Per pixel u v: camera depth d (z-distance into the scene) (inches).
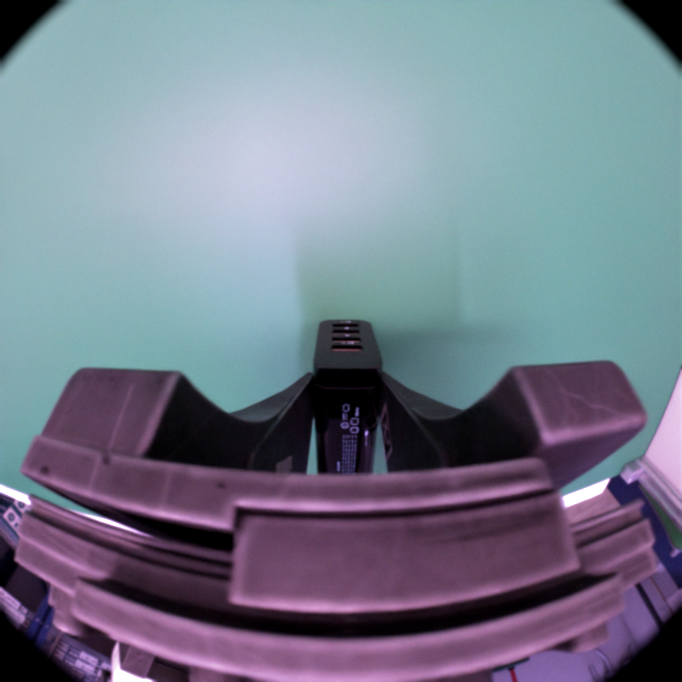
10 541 21.60
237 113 4.99
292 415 3.60
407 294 6.47
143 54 4.19
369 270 6.28
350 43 4.44
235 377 7.19
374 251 6.13
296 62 4.60
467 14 4.01
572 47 4.01
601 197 5.49
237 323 6.68
